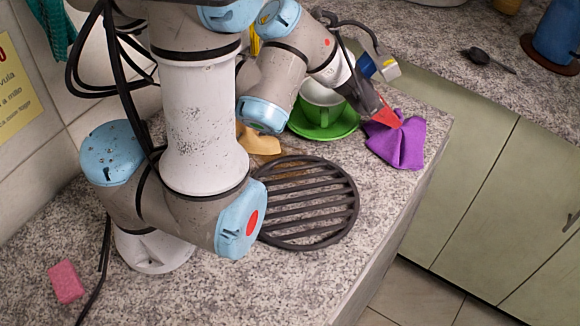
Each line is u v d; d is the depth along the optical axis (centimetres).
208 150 33.4
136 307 49.1
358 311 104.5
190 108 30.4
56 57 46.4
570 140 62.4
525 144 73.9
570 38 69.4
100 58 57.9
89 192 61.8
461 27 83.7
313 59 48.1
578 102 67.5
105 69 59.9
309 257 54.9
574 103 67.1
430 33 80.8
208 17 24.5
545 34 73.4
